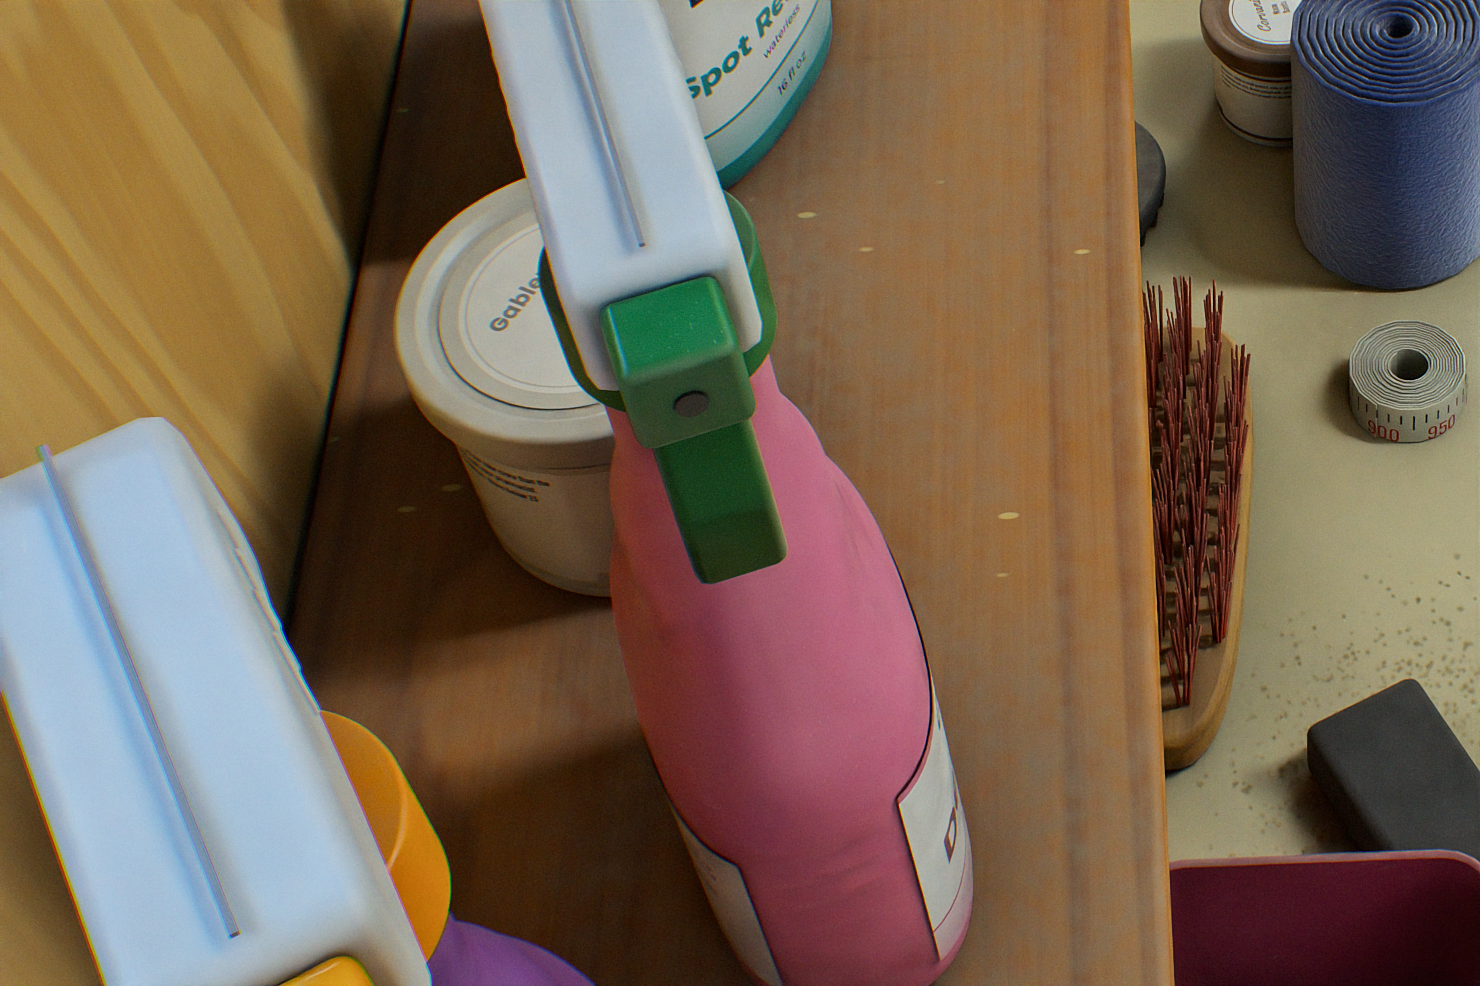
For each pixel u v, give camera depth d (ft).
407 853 0.952
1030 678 1.853
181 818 0.793
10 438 1.501
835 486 1.476
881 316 2.061
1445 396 3.526
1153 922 1.735
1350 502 3.513
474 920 1.752
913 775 1.533
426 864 0.972
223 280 1.841
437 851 0.990
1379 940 2.929
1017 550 1.921
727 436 1.213
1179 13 4.094
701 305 1.114
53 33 1.593
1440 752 3.162
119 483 0.881
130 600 0.849
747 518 1.246
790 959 1.620
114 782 0.803
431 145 2.191
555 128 1.174
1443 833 3.095
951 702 1.843
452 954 1.028
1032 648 1.869
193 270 1.788
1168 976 1.715
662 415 1.116
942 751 1.593
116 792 0.801
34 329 1.541
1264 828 3.218
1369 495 3.519
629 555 1.442
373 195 2.186
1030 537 1.927
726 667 1.442
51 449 1.553
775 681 1.450
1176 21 4.083
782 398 1.427
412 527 1.951
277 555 1.910
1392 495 3.517
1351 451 3.564
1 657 0.840
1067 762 1.811
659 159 1.158
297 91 2.019
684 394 1.110
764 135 2.140
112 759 0.809
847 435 1.991
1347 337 3.686
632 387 1.097
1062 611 1.887
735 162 2.122
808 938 1.597
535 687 1.862
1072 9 2.265
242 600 0.852
